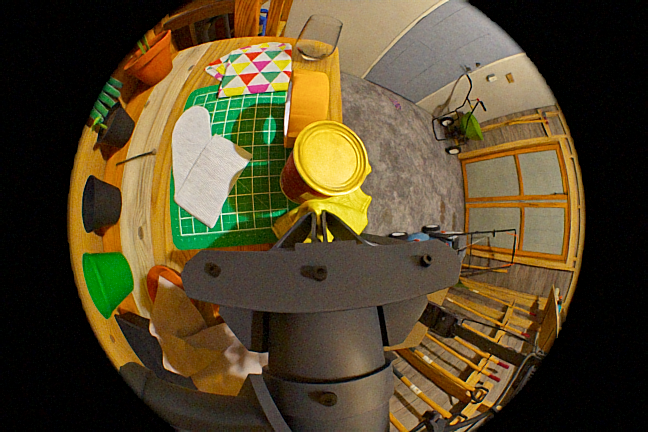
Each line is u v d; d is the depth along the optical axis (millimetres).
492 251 1417
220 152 186
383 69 1049
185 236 174
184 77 137
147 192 144
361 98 1244
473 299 1327
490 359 326
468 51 364
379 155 1307
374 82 1278
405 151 1422
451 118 1491
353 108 1215
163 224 160
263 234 216
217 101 176
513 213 1085
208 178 180
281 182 208
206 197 180
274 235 221
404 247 52
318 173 128
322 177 130
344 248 52
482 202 1633
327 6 357
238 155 196
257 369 126
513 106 570
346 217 163
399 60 868
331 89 246
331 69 244
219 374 100
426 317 422
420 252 50
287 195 214
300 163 120
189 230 177
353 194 284
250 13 101
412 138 1468
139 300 123
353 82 1215
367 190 1268
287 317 52
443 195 1673
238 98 189
